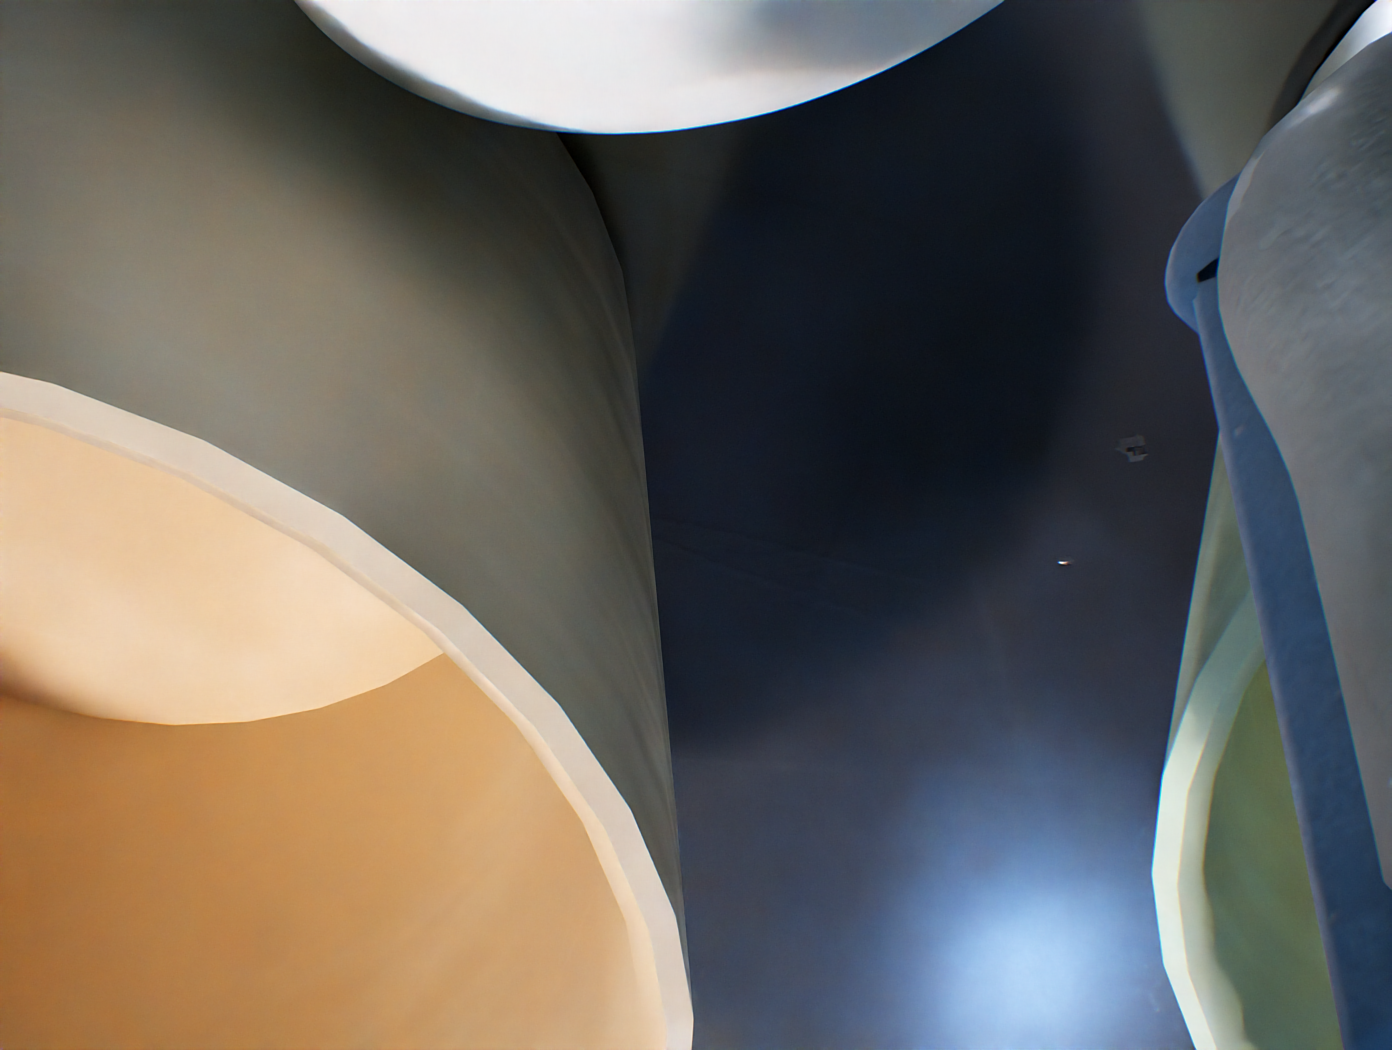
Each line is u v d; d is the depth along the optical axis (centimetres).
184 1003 22.0
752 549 22.9
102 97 17.7
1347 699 6.5
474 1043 20.4
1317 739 6.6
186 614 23.0
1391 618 6.4
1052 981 25.0
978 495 22.5
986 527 22.6
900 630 23.2
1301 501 7.0
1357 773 6.4
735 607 23.1
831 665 23.4
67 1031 21.9
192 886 22.6
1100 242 21.3
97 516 22.6
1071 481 22.3
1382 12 19.7
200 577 22.8
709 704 23.7
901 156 21.0
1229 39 20.3
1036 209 21.1
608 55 16.2
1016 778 23.9
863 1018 25.3
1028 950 24.8
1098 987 25.0
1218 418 7.5
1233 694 16.5
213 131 17.7
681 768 24.0
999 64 20.6
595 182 21.3
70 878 22.7
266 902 22.4
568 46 16.2
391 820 22.3
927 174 21.1
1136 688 23.3
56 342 15.5
